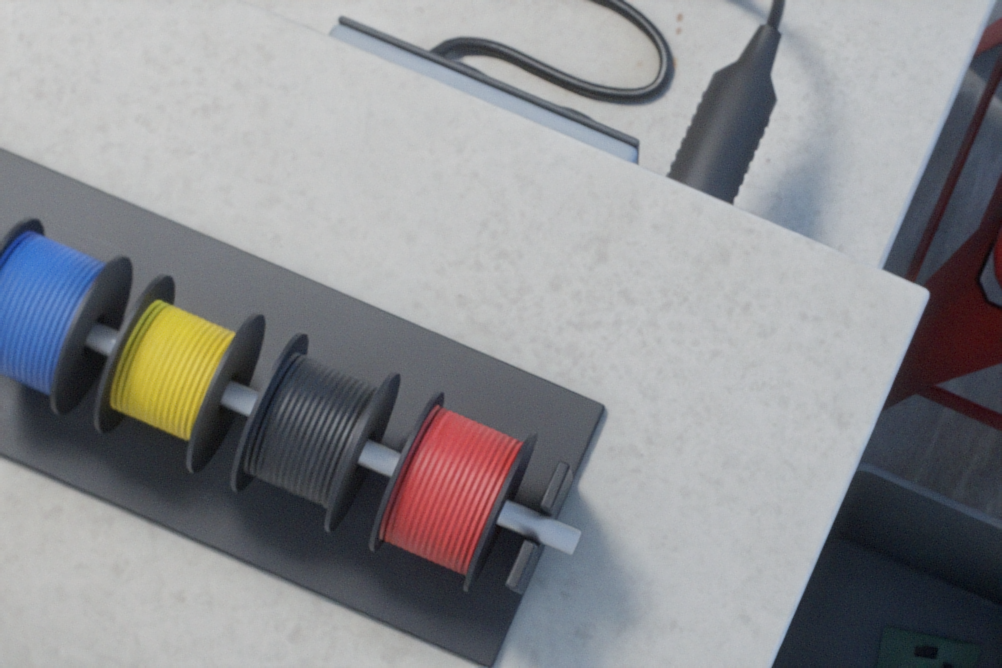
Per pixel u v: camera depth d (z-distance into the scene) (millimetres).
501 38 1167
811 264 741
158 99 742
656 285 740
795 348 740
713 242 741
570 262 740
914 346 1625
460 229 741
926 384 1695
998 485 1901
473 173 741
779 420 739
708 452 738
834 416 739
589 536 737
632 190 741
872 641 1893
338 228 741
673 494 738
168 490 734
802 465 738
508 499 707
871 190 1164
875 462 1901
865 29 1167
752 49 1074
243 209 741
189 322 693
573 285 740
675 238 741
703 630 736
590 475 738
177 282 736
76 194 737
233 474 687
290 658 736
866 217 1164
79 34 743
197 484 734
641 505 738
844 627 1893
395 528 688
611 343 739
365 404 687
